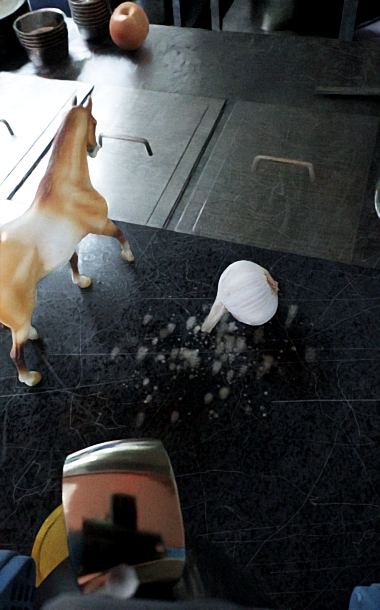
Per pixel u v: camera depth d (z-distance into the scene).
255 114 0.871
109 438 0.397
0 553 0.101
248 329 0.446
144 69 1.001
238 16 2.486
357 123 0.834
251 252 0.498
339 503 0.355
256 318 0.415
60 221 0.380
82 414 0.410
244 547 0.343
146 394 0.416
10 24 1.041
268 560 0.337
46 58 1.014
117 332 0.455
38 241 0.364
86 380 0.428
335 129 0.830
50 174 0.380
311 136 0.824
